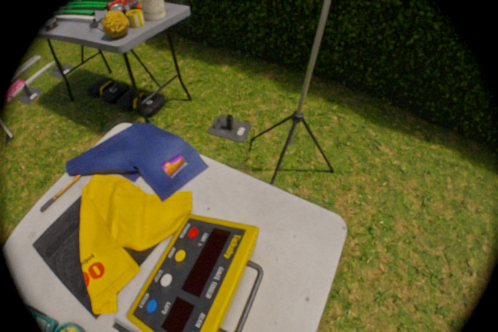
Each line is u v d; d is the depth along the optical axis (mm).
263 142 1685
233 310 437
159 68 2185
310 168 1569
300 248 513
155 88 1997
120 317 414
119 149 629
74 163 604
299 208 570
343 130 1799
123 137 667
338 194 1451
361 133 1792
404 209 1420
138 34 1076
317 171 1558
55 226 503
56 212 528
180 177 586
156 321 354
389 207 1424
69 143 1602
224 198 576
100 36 1072
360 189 1491
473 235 1324
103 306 416
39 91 1964
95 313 402
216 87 2034
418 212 1411
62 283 433
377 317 1062
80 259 466
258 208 565
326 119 1862
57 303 412
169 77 2100
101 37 1065
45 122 1724
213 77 2121
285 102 1958
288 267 489
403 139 1785
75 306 415
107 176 588
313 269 488
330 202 1426
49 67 2203
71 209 531
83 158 618
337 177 1537
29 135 1638
